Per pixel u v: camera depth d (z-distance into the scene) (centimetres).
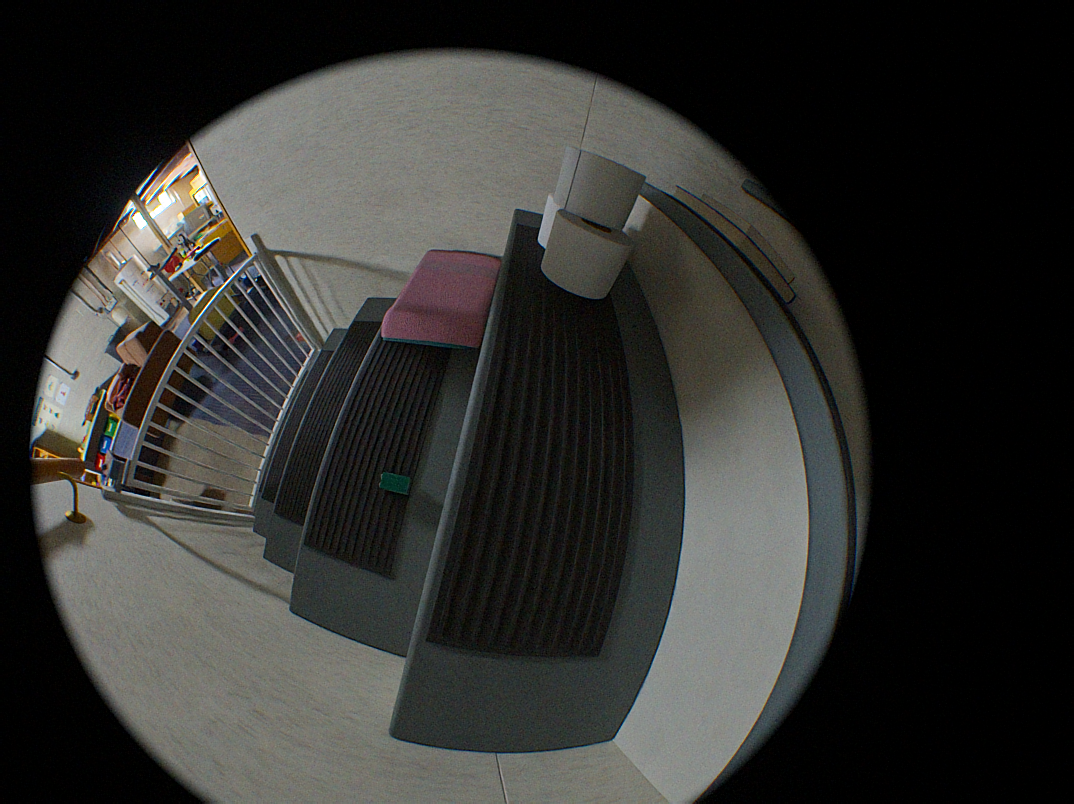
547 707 14.8
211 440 124.2
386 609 34.5
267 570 47.4
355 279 67.9
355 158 24.3
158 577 18.0
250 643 20.1
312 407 64.1
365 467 39.9
